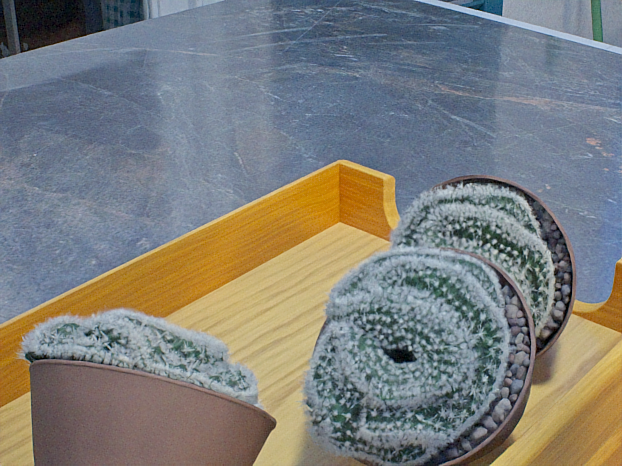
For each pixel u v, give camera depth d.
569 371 0.529
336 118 1.018
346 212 0.671
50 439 0.369
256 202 0.605
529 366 0.411
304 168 0.910
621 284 0.550
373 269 0.444
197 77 1.127
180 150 0.944
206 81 1.115
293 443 0.476
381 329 0.418
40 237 0.789
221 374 0.402
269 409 0.498
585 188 0.879
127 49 1.219
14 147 0.949
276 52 1.208
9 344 0.487
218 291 0.597
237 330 0.561
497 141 0.970
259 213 0.610
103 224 0.810
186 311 0.577
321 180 0.649
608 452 0.493
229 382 0.395
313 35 1.270
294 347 0.547
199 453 0.369
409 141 0.967
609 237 0.799
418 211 0.514
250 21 1.326
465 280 0.419
